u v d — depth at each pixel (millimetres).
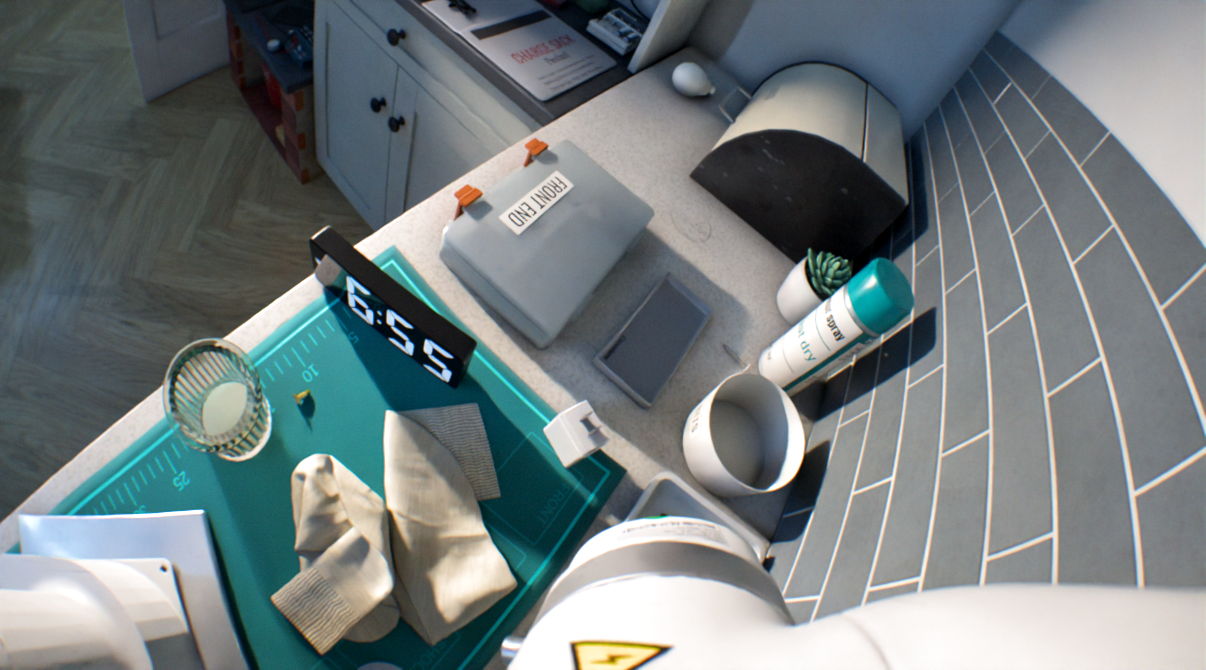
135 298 868
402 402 339
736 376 425
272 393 291
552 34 837
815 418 496
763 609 78
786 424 425
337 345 344
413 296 343
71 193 874
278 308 339
